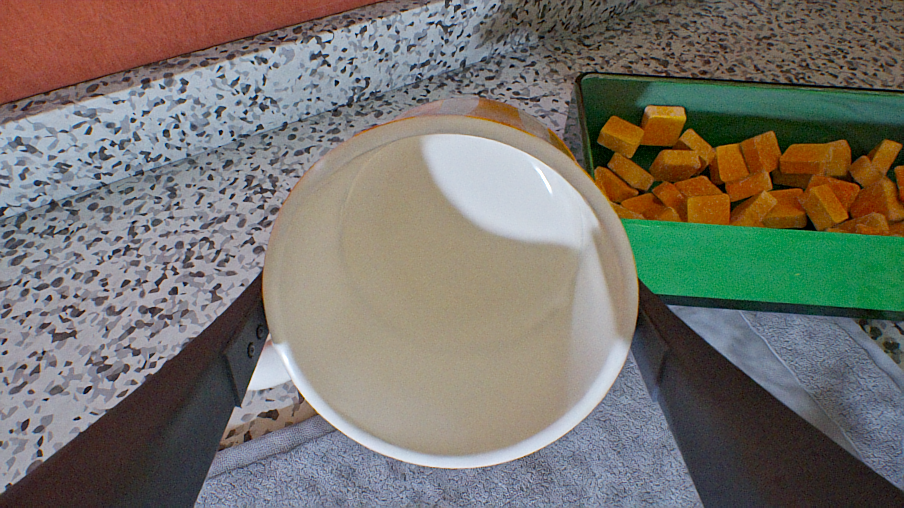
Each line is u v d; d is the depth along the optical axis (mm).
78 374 246
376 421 135
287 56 323
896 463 227
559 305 177
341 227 177
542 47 423
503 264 195
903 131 311
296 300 131
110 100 287
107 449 80
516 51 419
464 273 197
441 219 192
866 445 231
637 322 119
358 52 347
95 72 292
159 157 325
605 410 238
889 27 459
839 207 281
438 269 197
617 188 289
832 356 258
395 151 184
